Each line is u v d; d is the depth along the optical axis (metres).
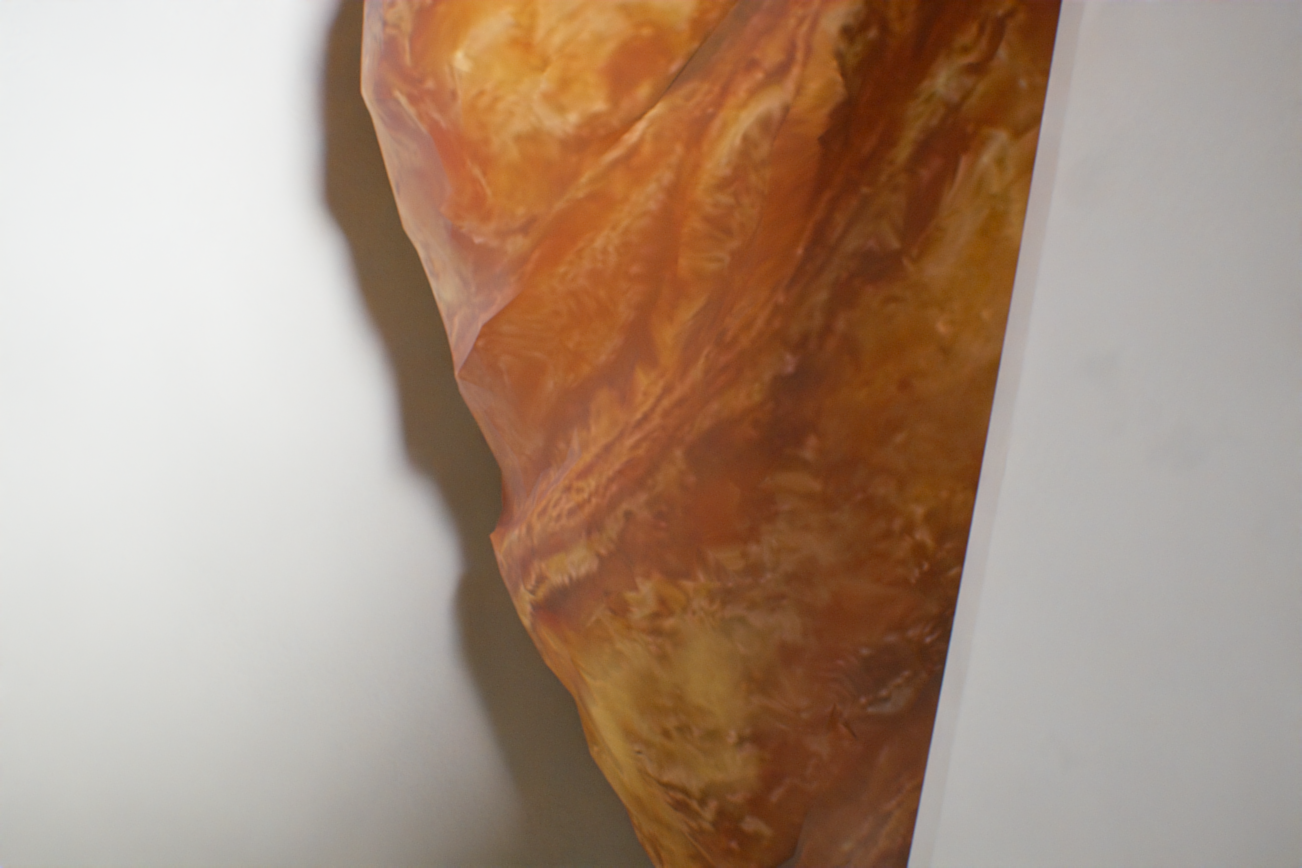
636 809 0.128
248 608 0.133
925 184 0.110
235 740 0.133
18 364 0.127
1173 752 0.066
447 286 0.122
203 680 0.132
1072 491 0.075
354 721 0.136
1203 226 0.070
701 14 0.112
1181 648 0.066
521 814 0.140
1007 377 0.084
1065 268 0.079
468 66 0.114
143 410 0.130
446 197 0.118
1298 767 0.059
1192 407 0.068
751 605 0.114
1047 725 0.074
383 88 0.118
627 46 0.112
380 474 0.135
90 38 0.127
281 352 0.132
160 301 0.130
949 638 0.113
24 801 0.129
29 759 0.129
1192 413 0.068
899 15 0.111
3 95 0.125
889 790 0.115
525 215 0.116
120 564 0.130
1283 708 0.060
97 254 0.128
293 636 0.134
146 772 0.131
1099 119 0.078
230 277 0.131
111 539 0.130
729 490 0.113
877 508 0.112
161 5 0.128
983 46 0.110
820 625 0.114
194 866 0.133
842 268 0.110
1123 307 0.074
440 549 0.137
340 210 0.133
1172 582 0.068
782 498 0.112
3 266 0.126
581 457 0.118
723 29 0.112
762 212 0.112
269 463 0.133
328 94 0.132
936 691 0.113
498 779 0.139
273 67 0.131
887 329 0.110
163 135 0.129
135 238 0.129
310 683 0.134
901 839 0.114
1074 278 0.078
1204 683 0.065
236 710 0.133
